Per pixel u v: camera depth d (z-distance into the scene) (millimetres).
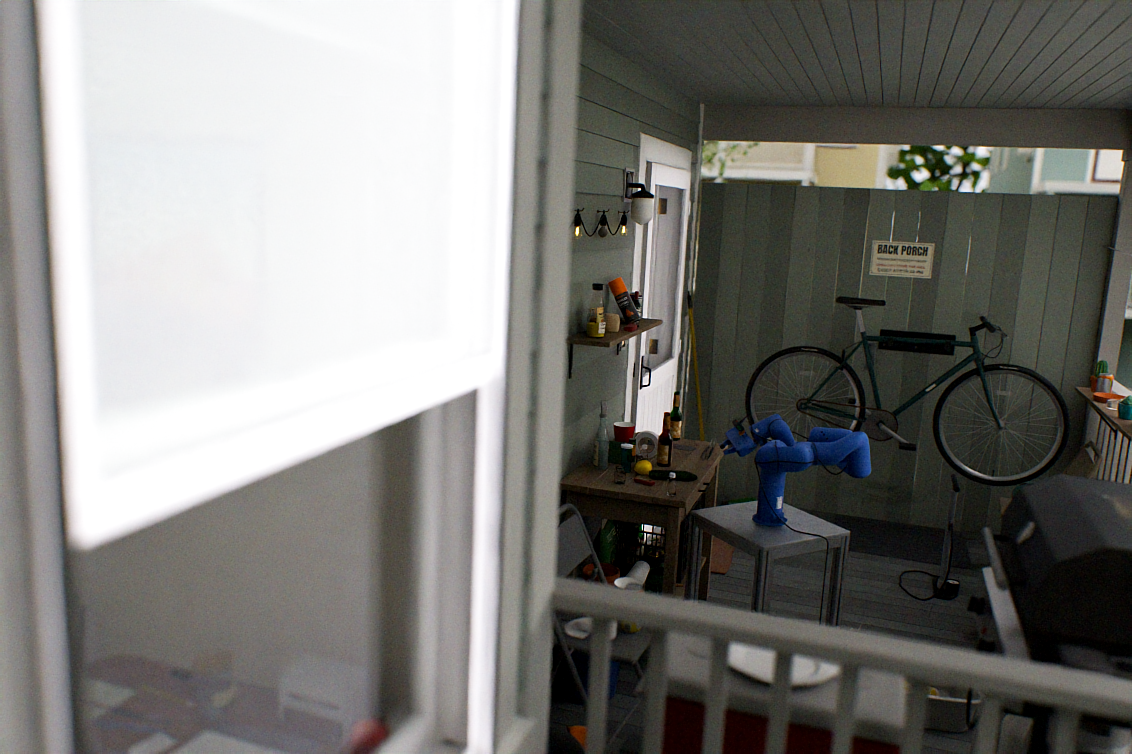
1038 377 4935
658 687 1909
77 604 716
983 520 5462
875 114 5229
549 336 1752
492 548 1542
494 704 1609
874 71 3983
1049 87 4202
